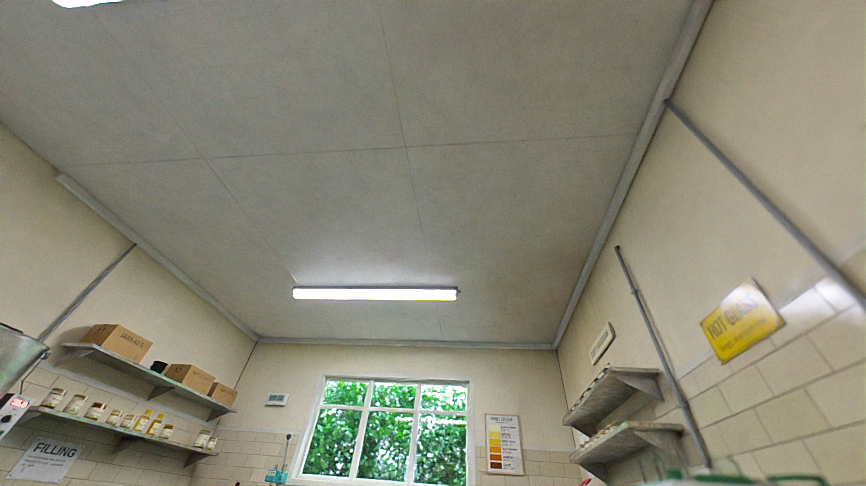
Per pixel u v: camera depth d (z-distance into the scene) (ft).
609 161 5.353
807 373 2.609
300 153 5.676
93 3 4.029
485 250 7.334
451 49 4.247
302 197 6.483
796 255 2.698
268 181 6.225
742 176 3.136
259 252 8.022
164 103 5.133
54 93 5.138
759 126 3.025
